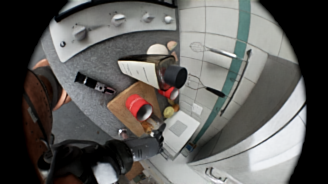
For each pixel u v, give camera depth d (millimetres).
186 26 260
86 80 148
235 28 122
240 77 226
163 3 130
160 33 251
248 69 190
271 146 52
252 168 109
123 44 191
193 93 546
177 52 389
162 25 224
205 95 476
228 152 179
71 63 99
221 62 277
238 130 229
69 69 102
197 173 711
